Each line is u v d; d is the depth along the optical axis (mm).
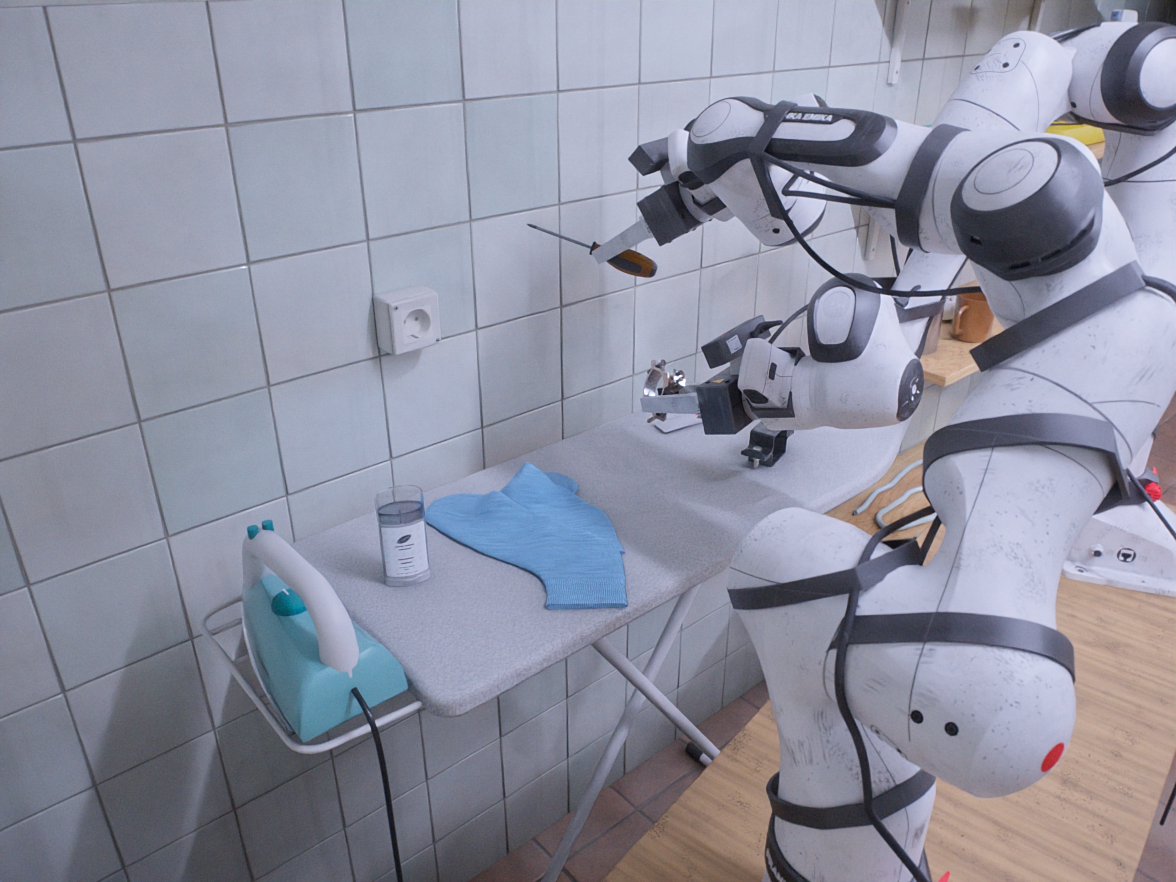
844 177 864
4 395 930
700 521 1203
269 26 978
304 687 852
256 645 951
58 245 917
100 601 1070
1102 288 602
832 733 649
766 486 1284
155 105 931
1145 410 591
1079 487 581
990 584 553
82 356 967
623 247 1212
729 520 1204
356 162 1096
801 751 647
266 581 988
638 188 1408
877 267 1926
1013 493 577
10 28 829
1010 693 514
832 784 638
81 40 869
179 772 1220
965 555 564
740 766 956
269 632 923
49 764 1095
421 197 1169
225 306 1051
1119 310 601
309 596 864
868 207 870
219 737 1243
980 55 1915
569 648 996
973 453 597
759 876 837
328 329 1146
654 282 1502
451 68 1135
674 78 1380
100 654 1092
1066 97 1027
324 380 1166
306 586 869
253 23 966
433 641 986
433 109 1138
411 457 1298
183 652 1164
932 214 812
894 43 1695
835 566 613
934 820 892
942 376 1688
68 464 994
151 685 1150
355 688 877
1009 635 533
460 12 1117
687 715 2036
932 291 856
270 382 1119
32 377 942
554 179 1297
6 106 848
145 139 936
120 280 966
